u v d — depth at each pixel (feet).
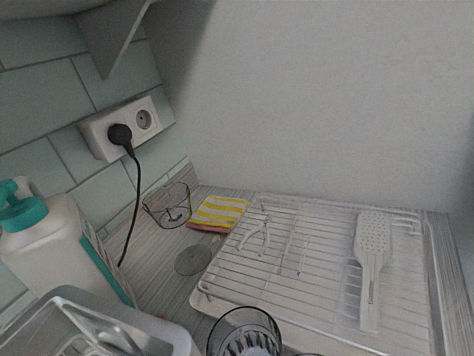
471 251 1.785
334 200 2.011
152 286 1.643
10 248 0.938
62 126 1.455
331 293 1.375
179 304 1.500
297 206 1.983
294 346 1.190
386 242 1.378
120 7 1.306
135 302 1.487
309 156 1.907
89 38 1.497
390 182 1.758
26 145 1.313
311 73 1.590
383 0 1.270
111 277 1.217
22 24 1.262
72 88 1.487
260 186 2.267
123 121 1.635
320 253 1.603
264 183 2.230
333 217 1.843
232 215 2.045
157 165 2.107
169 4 1.724
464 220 1.689
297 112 1.762
